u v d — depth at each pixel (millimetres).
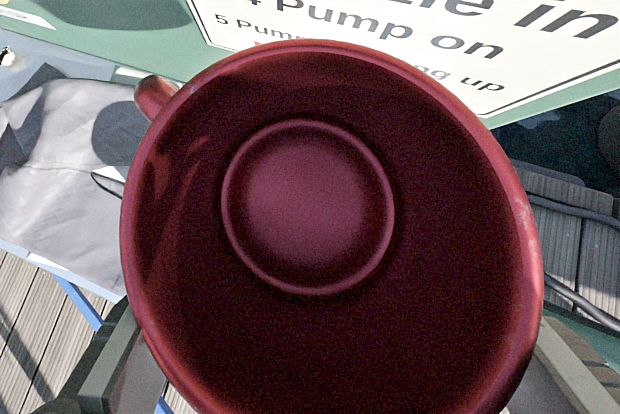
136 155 92
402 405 76
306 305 141
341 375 93
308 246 149
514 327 69
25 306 1317
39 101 454
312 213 151
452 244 95
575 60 153
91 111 448
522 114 221
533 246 70
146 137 92
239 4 206
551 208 1109
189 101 93
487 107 224
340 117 146
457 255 91
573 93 181
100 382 72
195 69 382
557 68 162
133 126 444
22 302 1325
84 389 71
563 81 170
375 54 83
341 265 145
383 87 89
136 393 79
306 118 160
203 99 96
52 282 1323
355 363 96
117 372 74
